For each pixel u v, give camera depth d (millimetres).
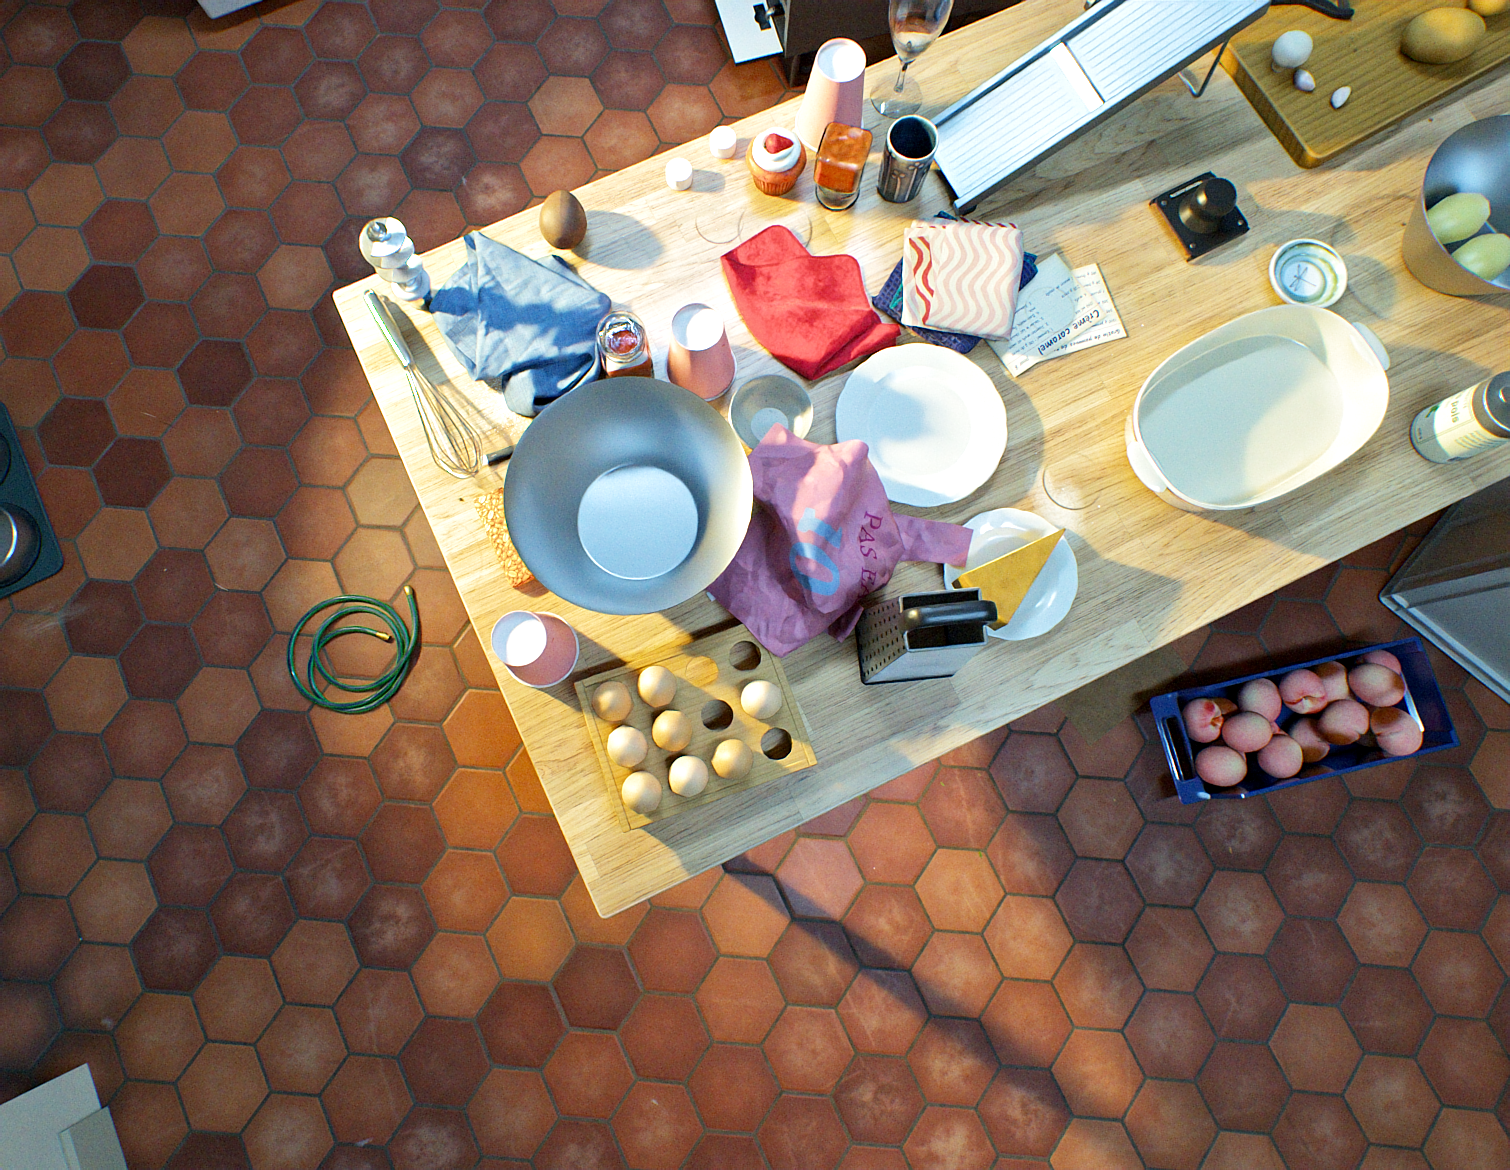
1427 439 1066
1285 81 1151
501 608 1057
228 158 2032
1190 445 1083
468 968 1722
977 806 1775
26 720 1807
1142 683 1816
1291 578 1062
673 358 1040
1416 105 1145
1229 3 1035
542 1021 1705
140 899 1745
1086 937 1731
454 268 1134
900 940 1730
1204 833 1765
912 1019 1705
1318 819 1769
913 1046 1696
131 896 1746
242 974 1720
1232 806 1774
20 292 1974
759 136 1100
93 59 2077
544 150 2035
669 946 1729
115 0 2105
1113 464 1087
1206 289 1128
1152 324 1120
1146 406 1092
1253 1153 1662
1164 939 1730
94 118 2050
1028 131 1099
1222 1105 1677
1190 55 1040
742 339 1116
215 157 2033
